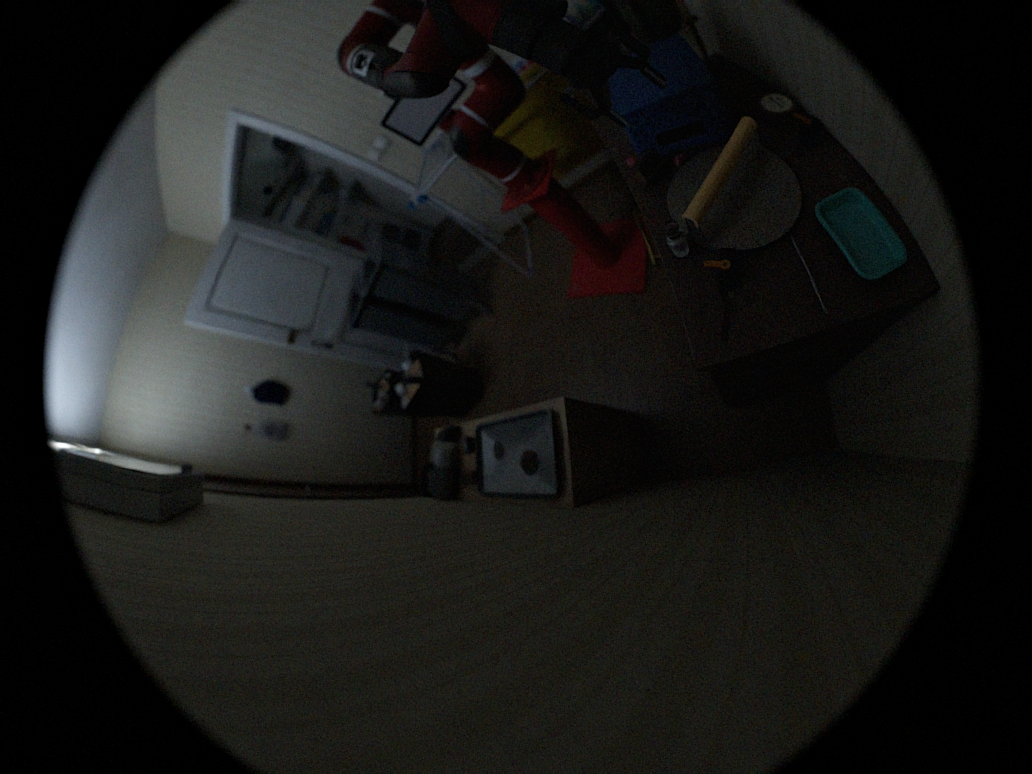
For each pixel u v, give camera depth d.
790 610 0.088
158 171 0.574
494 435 0.932
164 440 0.953
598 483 0.797
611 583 0.217
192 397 1.178
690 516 0.396
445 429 1.067
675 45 0.248
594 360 1.348
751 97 0.246
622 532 0.390
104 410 0.580
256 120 0.724
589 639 0.134
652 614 0.148
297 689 0.063
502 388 1.784
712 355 0.315
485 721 0.070
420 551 0.357
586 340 1.400
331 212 2.146
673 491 0.692
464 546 0.390
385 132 1.098
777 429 0.731
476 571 0.282
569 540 0.390
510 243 2.003
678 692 0.068
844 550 0.108
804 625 0.069
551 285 1.634
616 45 0.524
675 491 0.685
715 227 0.313
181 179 0.749
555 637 0.142
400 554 0.336
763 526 0.244
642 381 1.156
